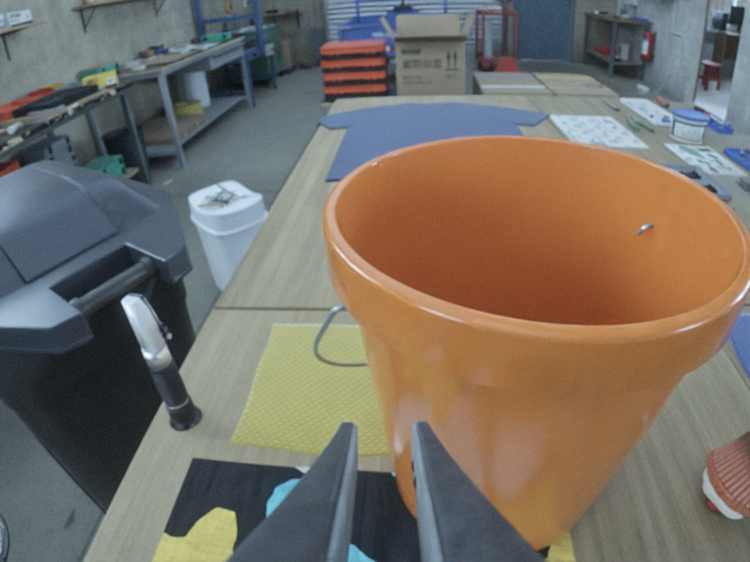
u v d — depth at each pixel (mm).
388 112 1491
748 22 3365
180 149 3512
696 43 4365
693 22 4280
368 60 3054
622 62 5683
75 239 690
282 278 726
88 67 3317
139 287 714
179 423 484
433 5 6562
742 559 306
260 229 869
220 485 427
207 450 464
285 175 3280
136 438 885
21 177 814
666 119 1309
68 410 740
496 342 183
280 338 607
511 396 210
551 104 1522
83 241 694
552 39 6716
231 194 1987
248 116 4824
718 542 323
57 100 2224
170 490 423
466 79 5753
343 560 81
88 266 656
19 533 1123
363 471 434
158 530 387
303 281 716
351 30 4065
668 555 325
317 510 81
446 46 2947
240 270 754
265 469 442
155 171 3611
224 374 558
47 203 708
